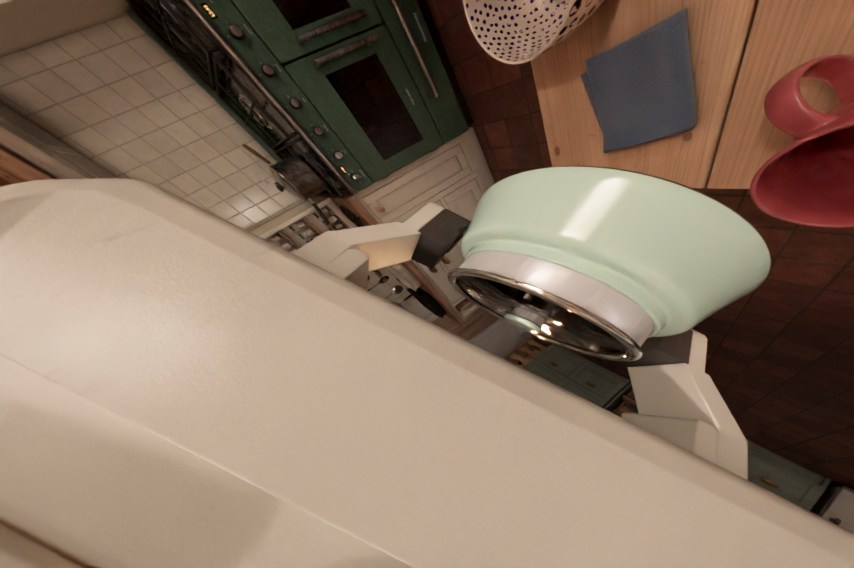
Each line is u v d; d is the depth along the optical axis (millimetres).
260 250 53
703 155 261
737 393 1968
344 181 1205
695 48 210
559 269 52
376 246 72
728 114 228
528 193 56
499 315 97
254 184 1567
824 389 1435
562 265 52
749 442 2420
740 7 182
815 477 2141
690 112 235
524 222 54
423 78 1223
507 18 243
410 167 1428
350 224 1684
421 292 2075
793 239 983
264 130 1253
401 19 1037
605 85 257
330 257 64
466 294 90
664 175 299
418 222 77
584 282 51
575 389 3216
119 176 1290
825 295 1064
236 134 1427
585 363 3420
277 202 1668
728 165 255
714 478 51
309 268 54
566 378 3345
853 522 1859
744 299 1311
